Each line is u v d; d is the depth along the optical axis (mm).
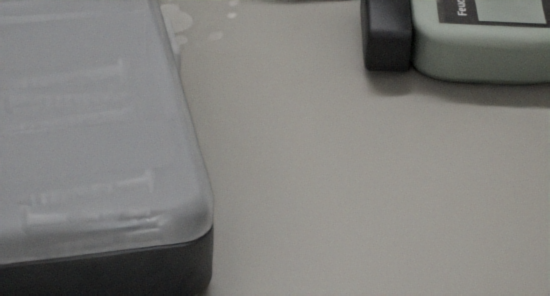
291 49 602
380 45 580
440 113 576
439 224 528
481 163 554
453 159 555
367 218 528
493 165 554
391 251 516
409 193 540
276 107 573
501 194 542
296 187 539
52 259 463
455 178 547
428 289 503
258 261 509
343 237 520
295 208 530
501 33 577
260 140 558
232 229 521
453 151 559
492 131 569
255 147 555
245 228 521
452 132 567
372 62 585
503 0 593
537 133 570
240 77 587
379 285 503
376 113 574
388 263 512
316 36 610
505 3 591
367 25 582
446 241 521
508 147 562
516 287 506
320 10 624
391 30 578
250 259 510
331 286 502
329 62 597
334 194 537
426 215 531
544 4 593
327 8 626
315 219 527
